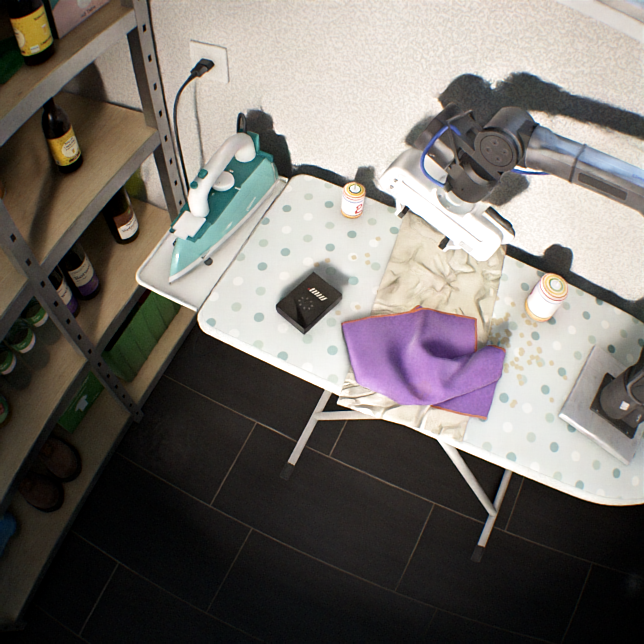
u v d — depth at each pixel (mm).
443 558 1494
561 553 1496
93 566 1419
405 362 831
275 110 988
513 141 568
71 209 990
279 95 950
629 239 835
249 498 1566
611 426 785
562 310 904
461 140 627
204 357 1785
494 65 707
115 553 1448
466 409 803
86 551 1440
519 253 1006
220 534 1506
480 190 666
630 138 681
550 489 1605
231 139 881
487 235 735
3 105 690
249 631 1363
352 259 933
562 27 598
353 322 860
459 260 941
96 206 1023
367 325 853
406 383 804
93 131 1103
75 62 768
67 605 1343
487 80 735
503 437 787
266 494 1575
